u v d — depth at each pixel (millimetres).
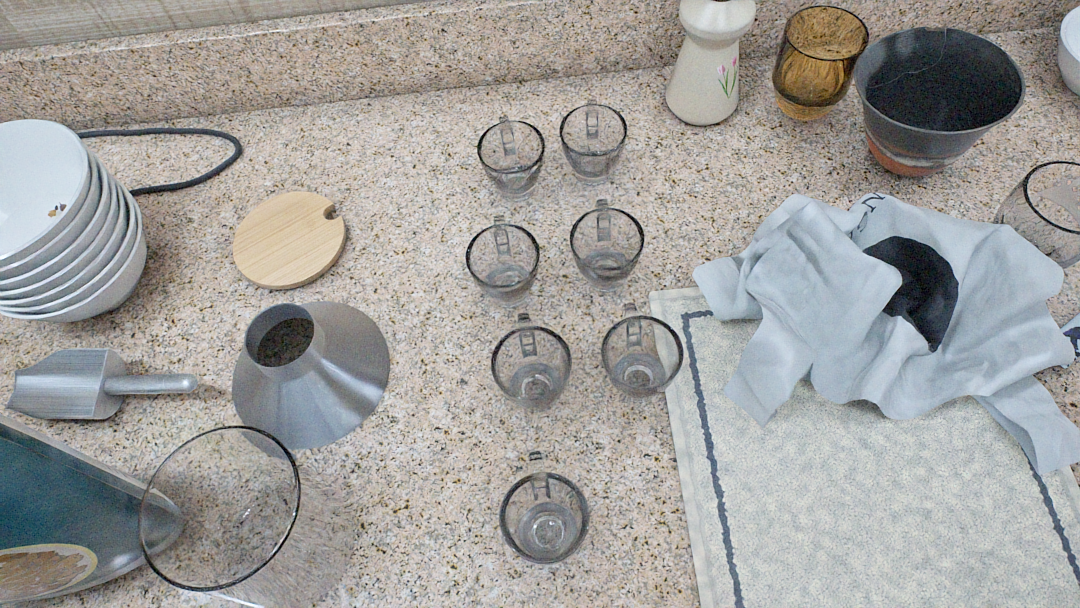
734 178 696
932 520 528
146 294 677
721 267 615
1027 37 760
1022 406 553
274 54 719
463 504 561
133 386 594
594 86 767
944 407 569
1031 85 728
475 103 767
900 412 563
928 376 578
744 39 748
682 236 668
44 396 631
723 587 516
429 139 747
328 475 580
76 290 596
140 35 706
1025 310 530
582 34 727
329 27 696
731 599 512
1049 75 733
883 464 551
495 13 697
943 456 550
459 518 556
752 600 510
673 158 713
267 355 637
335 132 761
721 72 671
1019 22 755
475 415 596
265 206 702
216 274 683
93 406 621
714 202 684
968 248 533
